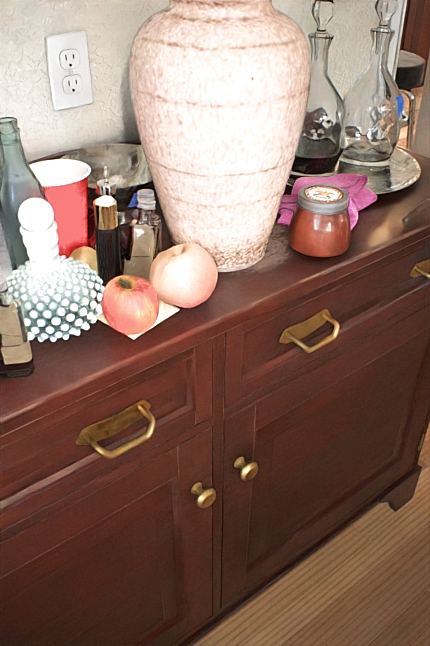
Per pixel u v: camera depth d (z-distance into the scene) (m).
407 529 1.506
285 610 1.336
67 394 0.647
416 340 1.184
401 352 1.164
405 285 1.051
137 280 0.704
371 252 0.888
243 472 0.940
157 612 1.041
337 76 1.345
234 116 0.665
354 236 0.920
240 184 0.728
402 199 1.029
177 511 0.930
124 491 0.821
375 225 0.950
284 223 0.940
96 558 0.855
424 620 1.315
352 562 1.432
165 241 0.903
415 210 0.953
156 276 0.728
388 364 1.148
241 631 1.297
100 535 0.840
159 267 0.725
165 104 0.673
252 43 0.639
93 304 0.694
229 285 0.807
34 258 0.670
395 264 1.000
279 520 1.168
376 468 1.363
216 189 0.729
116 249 0.748
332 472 1.216
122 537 0.870
